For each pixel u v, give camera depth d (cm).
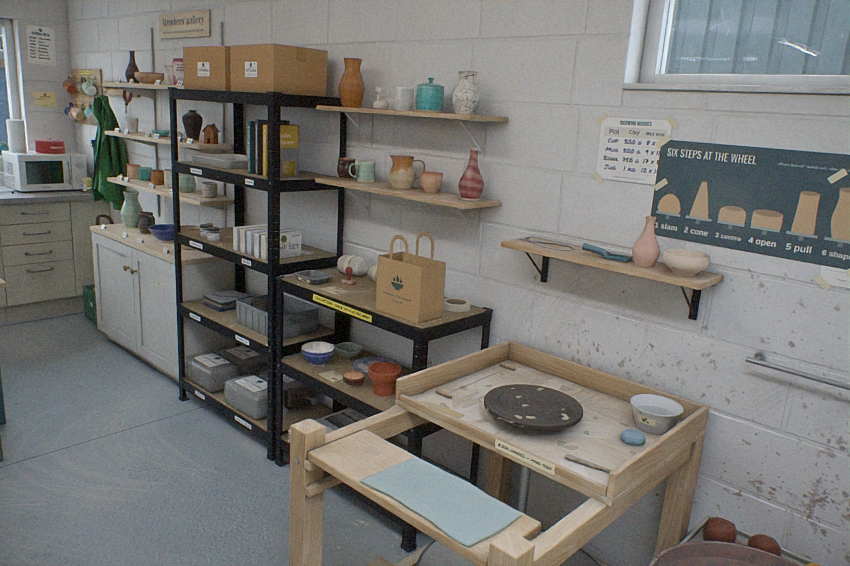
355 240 316.3
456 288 276.8
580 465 181.7
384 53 286.1
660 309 217.3
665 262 198.9
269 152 282.7
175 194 344.9
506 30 242.4
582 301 236.7
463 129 262.5
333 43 307.3
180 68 374.2
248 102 288.4
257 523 269.2
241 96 291.4
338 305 265.3
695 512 219.0
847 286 180.0
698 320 209.2
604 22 216.5
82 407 358.7
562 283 241.4
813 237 183.9
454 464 292.2
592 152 226.0
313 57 293.9
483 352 243.8
